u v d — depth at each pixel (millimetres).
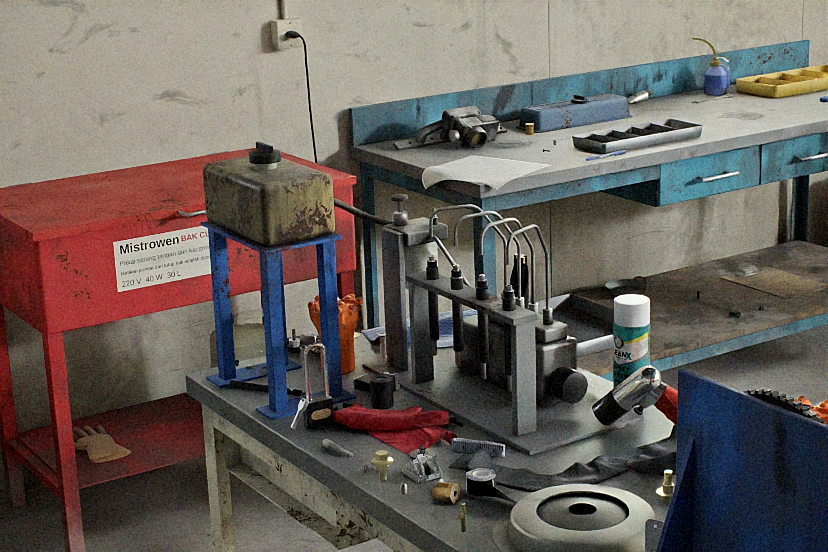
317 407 2626
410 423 2589
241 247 4066
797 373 5202
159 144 4527
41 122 4318
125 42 4399
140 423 4408
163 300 3977
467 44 5039
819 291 5398
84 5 4310
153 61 4459
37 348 4463
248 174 2660
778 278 5549
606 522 2175
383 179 4765
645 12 5417
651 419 2622
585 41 5301
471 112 4799
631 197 4806
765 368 5258
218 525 2967
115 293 3899
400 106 4904
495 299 2590
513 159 4590
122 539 4176
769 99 5362
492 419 2625
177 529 4223
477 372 2813
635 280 5485
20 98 4270
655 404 2531
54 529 4249
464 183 4356
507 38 5120
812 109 5164
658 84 5472
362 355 2980
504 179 4342
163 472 4595
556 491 2273
